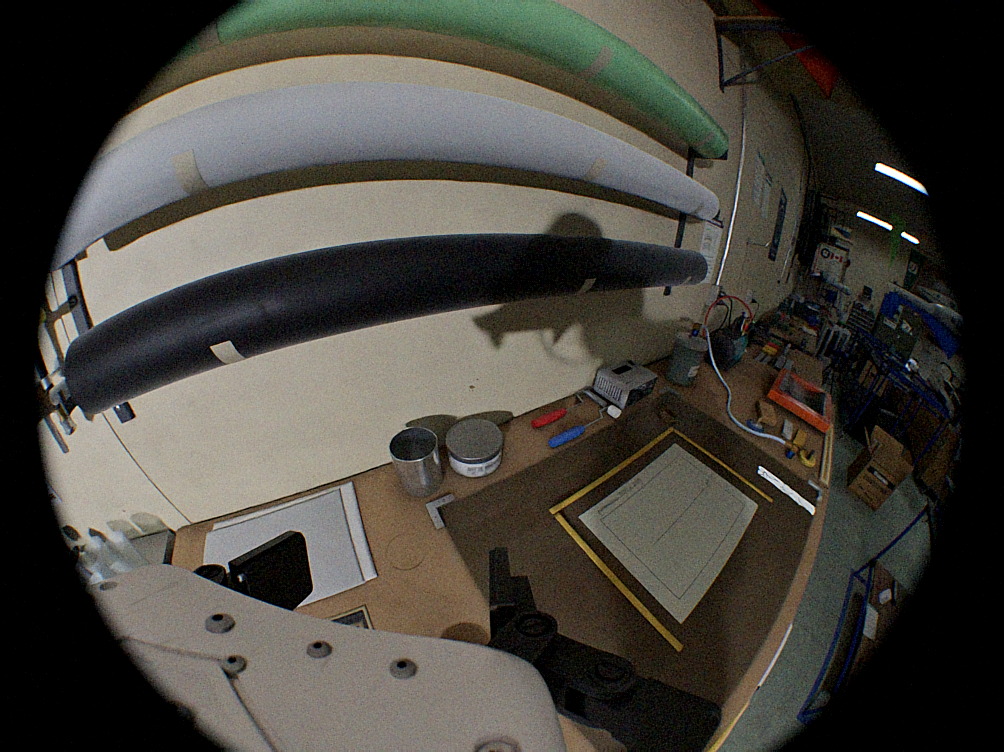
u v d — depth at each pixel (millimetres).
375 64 214
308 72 179
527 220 468
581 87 358
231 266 262
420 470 459
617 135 453
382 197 331
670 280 563
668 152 543
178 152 94
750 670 187
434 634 297
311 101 142
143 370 150
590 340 741
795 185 1414
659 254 504
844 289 2261
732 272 1144
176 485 312
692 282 642
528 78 315
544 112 258
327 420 453
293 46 141
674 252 546
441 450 610
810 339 1890
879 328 2241
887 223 1324
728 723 127
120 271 151
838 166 1483
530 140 264
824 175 1976
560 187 463
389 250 268
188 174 117
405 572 374
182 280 224
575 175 344
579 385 820
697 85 454
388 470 551
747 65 471
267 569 68
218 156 125
